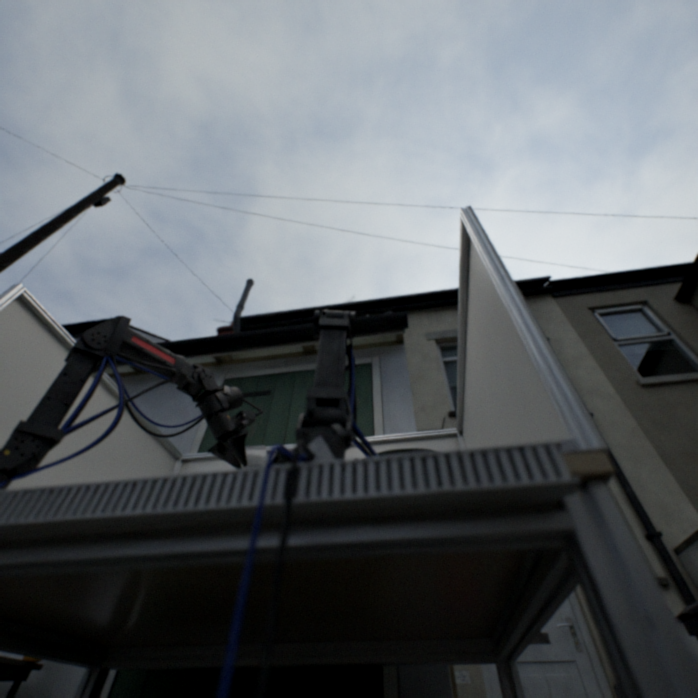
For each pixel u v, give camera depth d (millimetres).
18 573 450
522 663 2679
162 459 1525
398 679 1102
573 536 349
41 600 728
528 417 616
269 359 2240
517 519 359
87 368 762
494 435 890
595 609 322
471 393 1137
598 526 351
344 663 976
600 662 2587
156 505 400
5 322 982
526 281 5426
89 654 1052
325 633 936
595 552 327
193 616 815
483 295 824
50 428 652
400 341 2164
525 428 640
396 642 988
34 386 1038
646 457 3501
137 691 1165
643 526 3089
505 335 691
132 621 855
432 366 4811
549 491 349
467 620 823
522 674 2637
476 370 1012
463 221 844
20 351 1012
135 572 599
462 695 2530
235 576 610
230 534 400
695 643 2374
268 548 384
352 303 5718
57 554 419
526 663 2676
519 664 2678
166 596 701
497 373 786
